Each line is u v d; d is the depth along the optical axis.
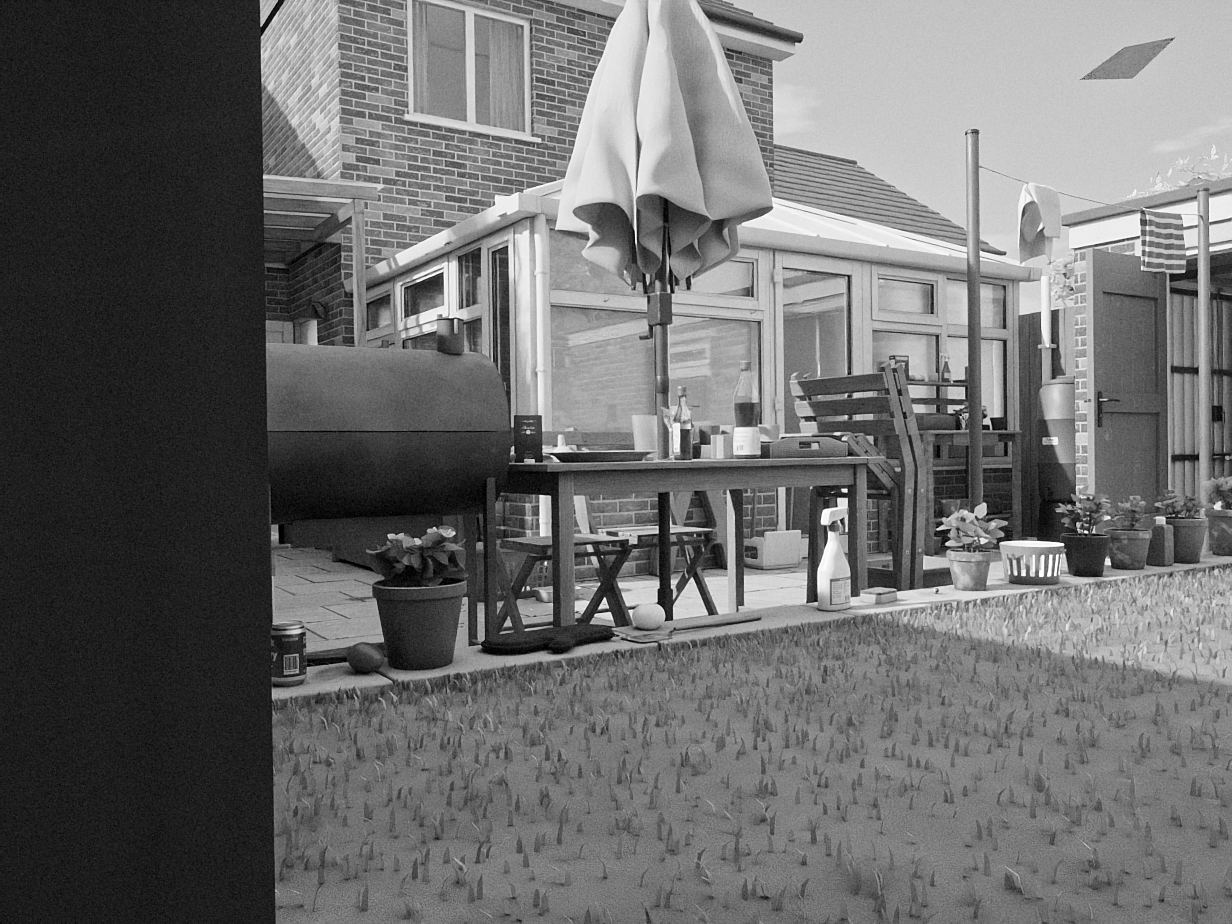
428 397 2.359
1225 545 3.739
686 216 2.896
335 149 8.175
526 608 4.750
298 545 2.321
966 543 2.967
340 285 8.112
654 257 2.966
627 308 5.949
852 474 3.077
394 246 8.325
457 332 2.512
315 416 2.202
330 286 8.360
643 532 3.613
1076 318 6.942
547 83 9.113
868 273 7.054
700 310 6.244
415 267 7.065
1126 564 3.371
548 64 9.119
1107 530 3.408
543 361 5.515
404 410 2.316
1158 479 6.396
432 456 2.354
